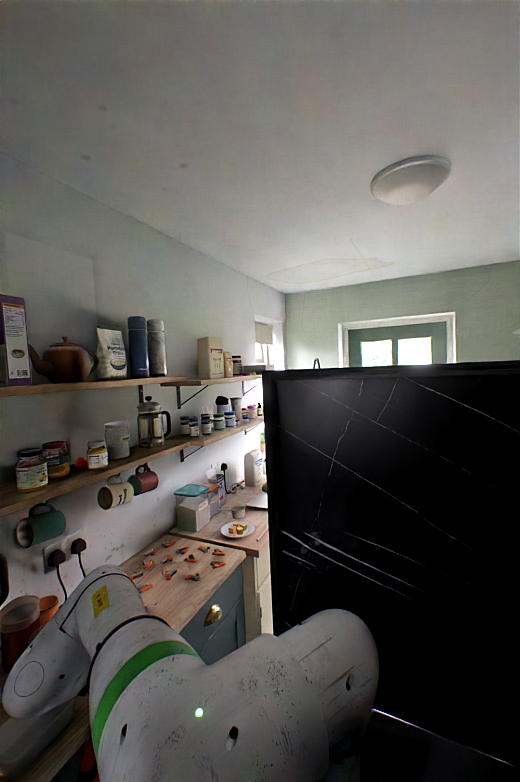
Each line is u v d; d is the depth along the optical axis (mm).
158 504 1624
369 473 905
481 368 760
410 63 797
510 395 760
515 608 785
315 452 967
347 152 1112
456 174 1277
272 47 740
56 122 931
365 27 708
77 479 1042
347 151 1107
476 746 842
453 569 835
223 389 2177
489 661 816
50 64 761
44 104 869
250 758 284
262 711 308
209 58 759
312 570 997
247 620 1529
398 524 883
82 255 1279
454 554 831
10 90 825
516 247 2167
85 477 1058
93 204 1327
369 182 1301
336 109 925
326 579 980
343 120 967
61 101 861
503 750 818
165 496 1669
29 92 832
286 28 701
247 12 667
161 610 1128
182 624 1078
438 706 873
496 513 787
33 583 1104
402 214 1597
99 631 490
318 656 366
